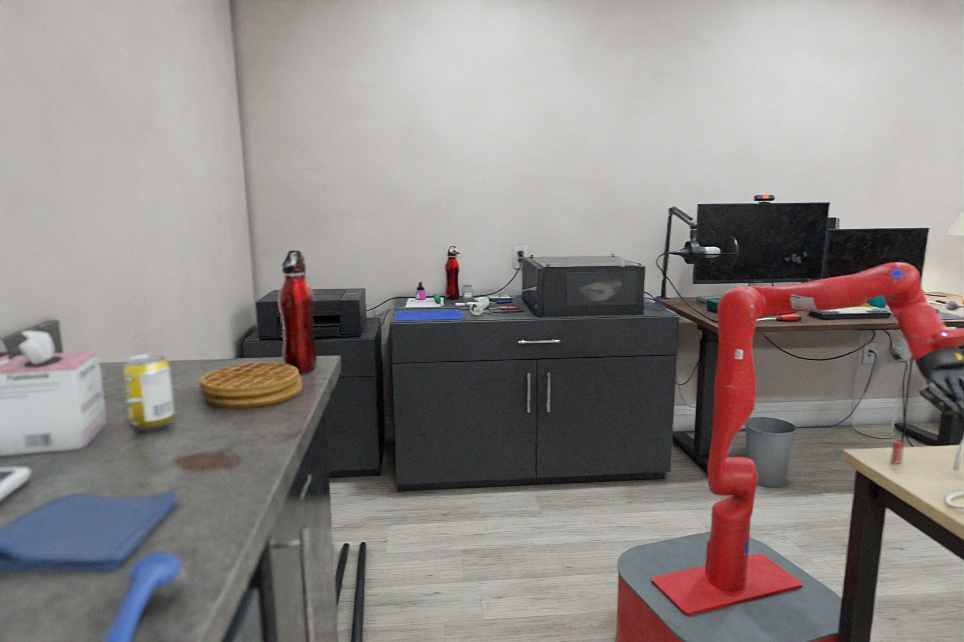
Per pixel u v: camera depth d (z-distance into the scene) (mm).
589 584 2186
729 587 1633
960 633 1955
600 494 2820
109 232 1739
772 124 3262
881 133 3324
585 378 2765
